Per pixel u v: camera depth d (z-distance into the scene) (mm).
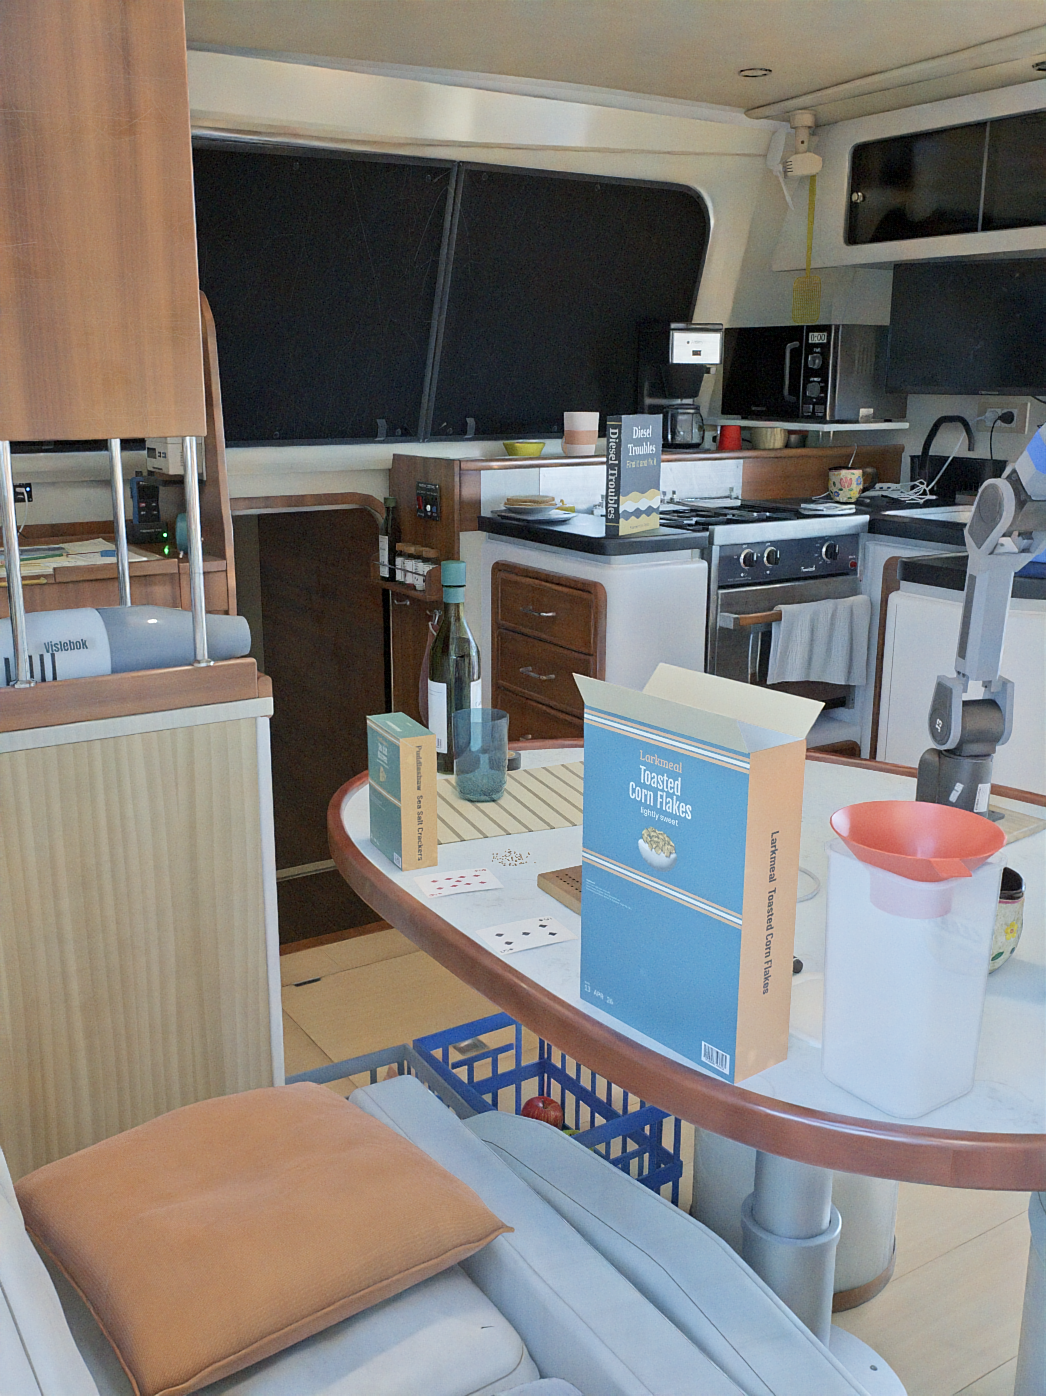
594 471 3319
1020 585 2258
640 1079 1071
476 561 3199
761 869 1017
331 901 4095
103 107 1193
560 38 2735
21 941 1329
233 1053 1490
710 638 2945
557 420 3621
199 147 2776
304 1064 2438
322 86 2814
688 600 2871
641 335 3588
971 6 2545
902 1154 963
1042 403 3500
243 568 4227
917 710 2437
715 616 2940
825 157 3563
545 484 3246
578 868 1457
